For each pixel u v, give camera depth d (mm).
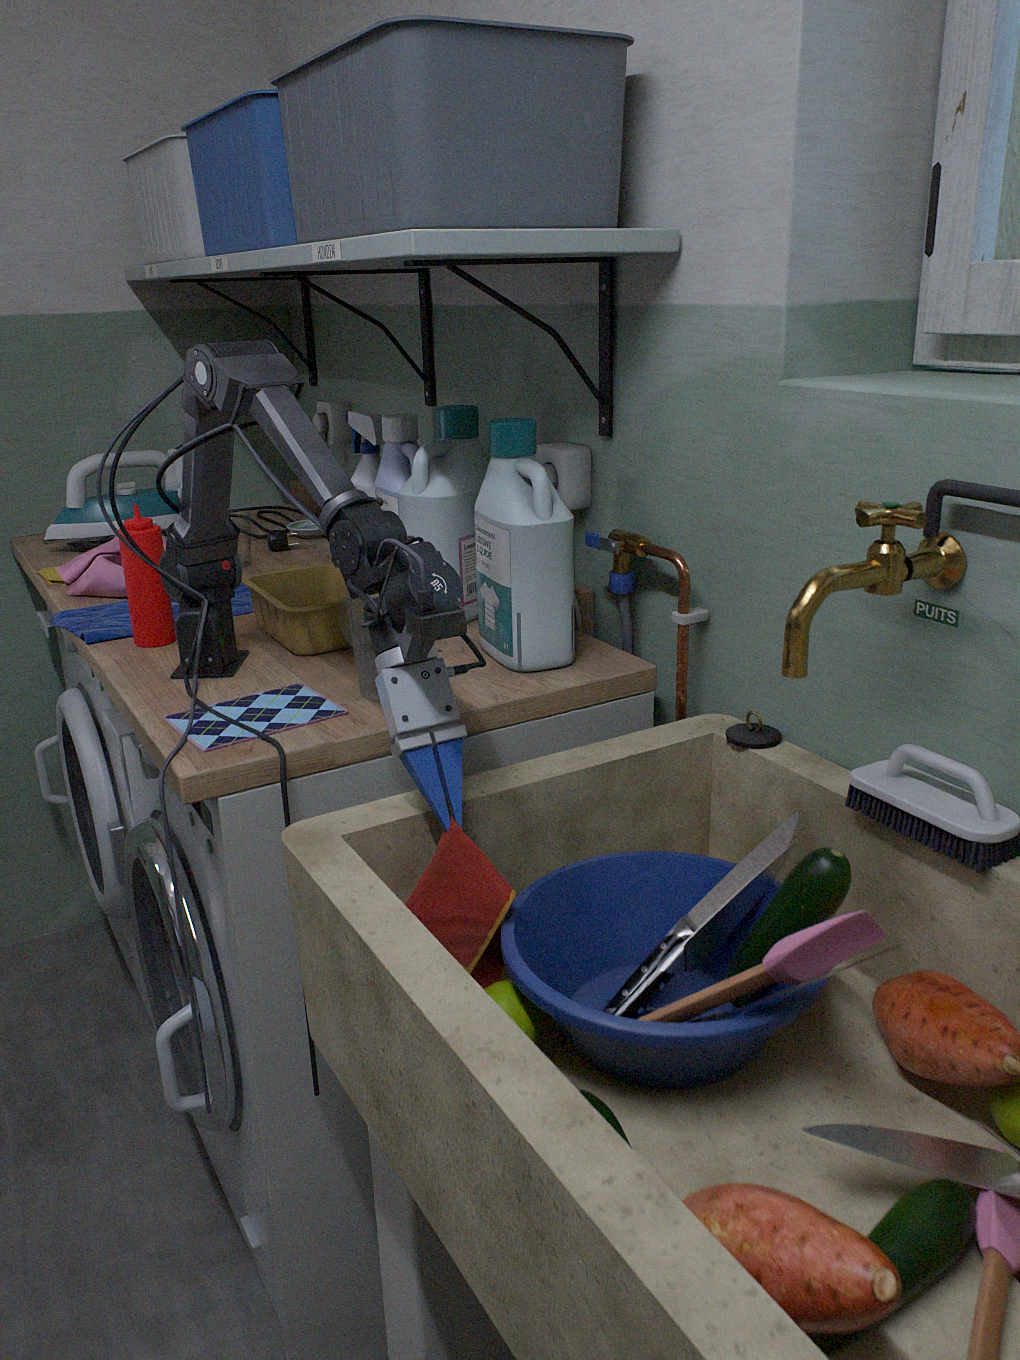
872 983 1087
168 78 2096
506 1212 719
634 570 1419
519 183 1142
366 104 1129
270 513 2342
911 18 1078
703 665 1331
